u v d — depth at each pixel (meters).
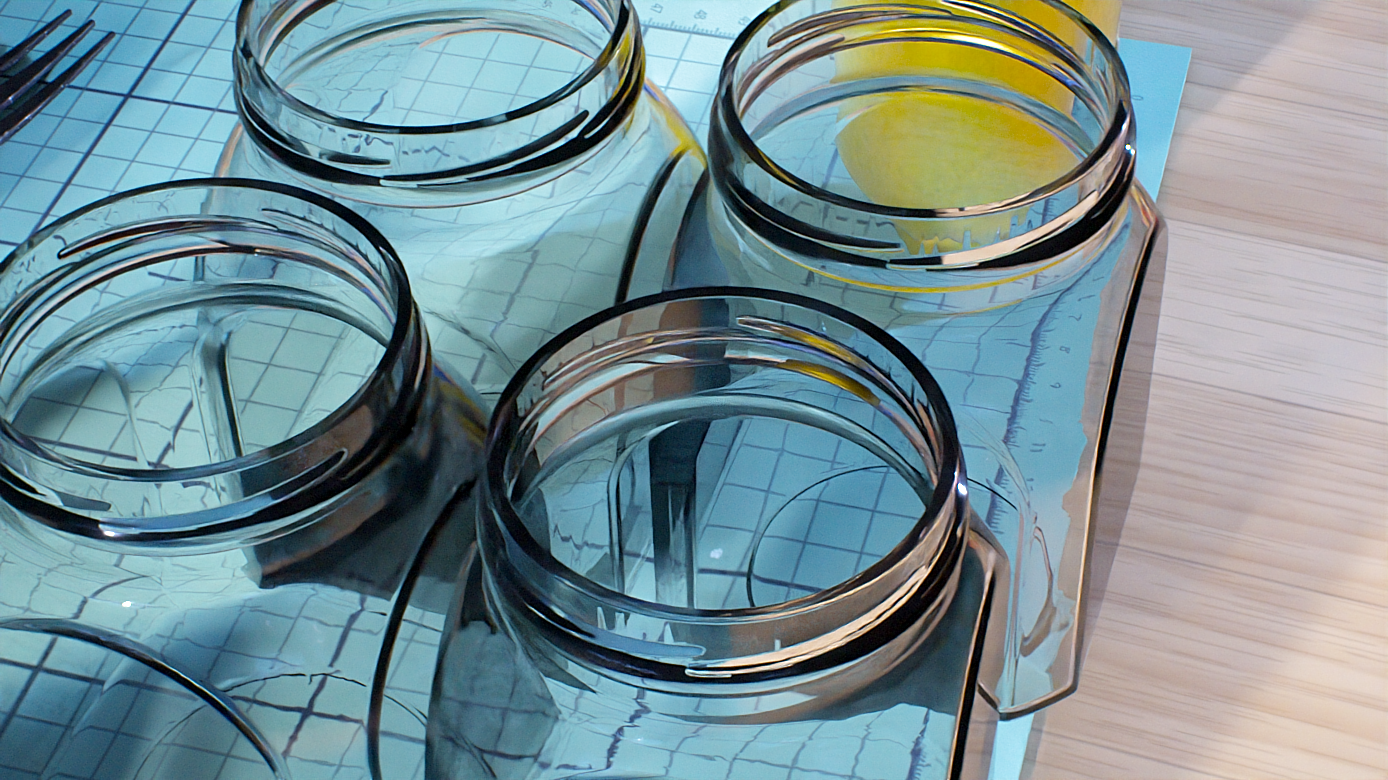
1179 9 0.591
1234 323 0.518
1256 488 0.486
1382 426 0.497
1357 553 0.475
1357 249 0.533
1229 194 0.546
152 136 0.562
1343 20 0.587
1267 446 0.494
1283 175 0.550
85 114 0.568
